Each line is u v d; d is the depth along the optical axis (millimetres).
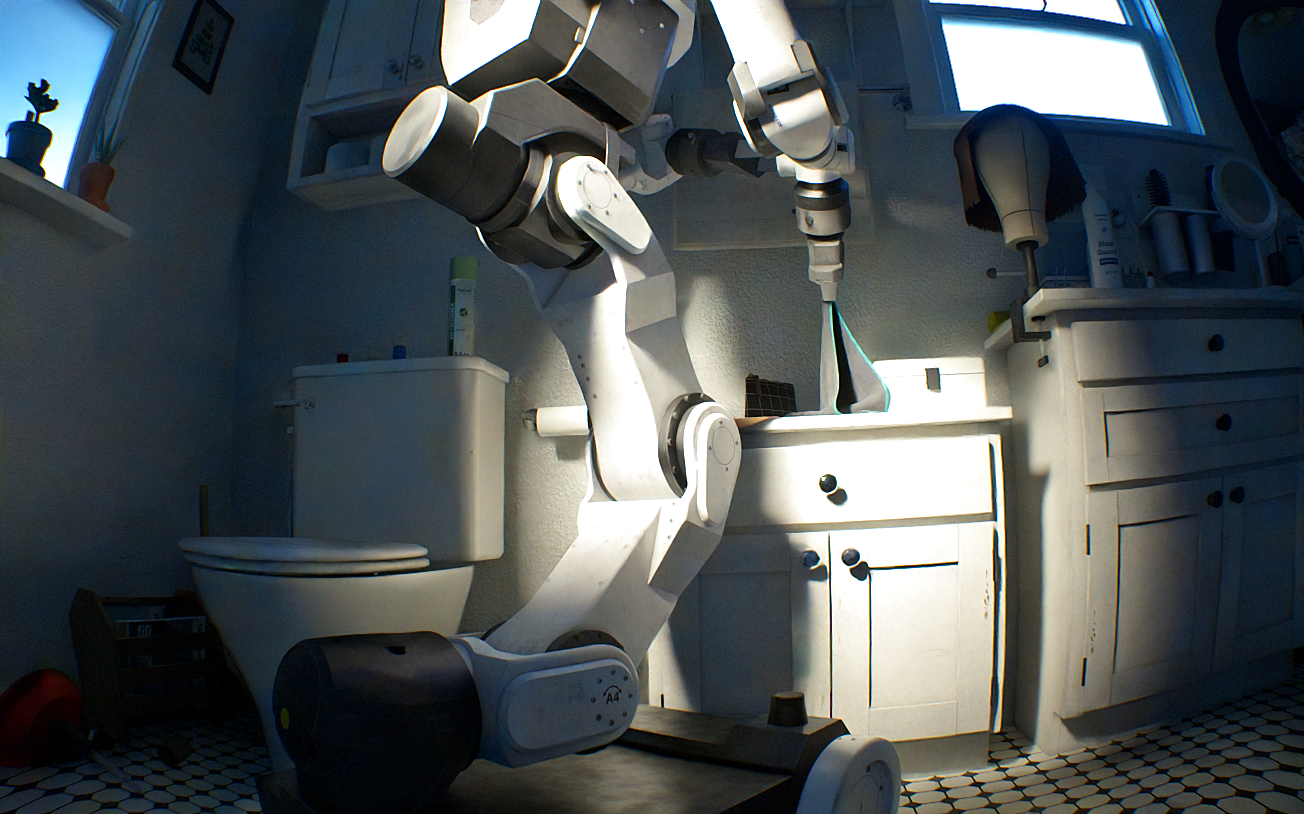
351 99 1674
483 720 708
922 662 1162
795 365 1619
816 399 1602
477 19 933
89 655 1026
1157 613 1113
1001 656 1154
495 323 1722
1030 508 1411
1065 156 1303
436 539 1442
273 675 1027
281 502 1728
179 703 1196
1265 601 1066
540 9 861
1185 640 1092
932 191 1639
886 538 1196
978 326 1579
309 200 1740
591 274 1029
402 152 807
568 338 1023
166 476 1497
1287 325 1136
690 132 1392
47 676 856
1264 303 1136
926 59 1674
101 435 1272
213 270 1709
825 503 1218
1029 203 1271
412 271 1773
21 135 892
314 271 1813
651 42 983
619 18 938
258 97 1853
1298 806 666
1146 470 1152
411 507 1458
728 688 1198
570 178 882
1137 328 1192
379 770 608
